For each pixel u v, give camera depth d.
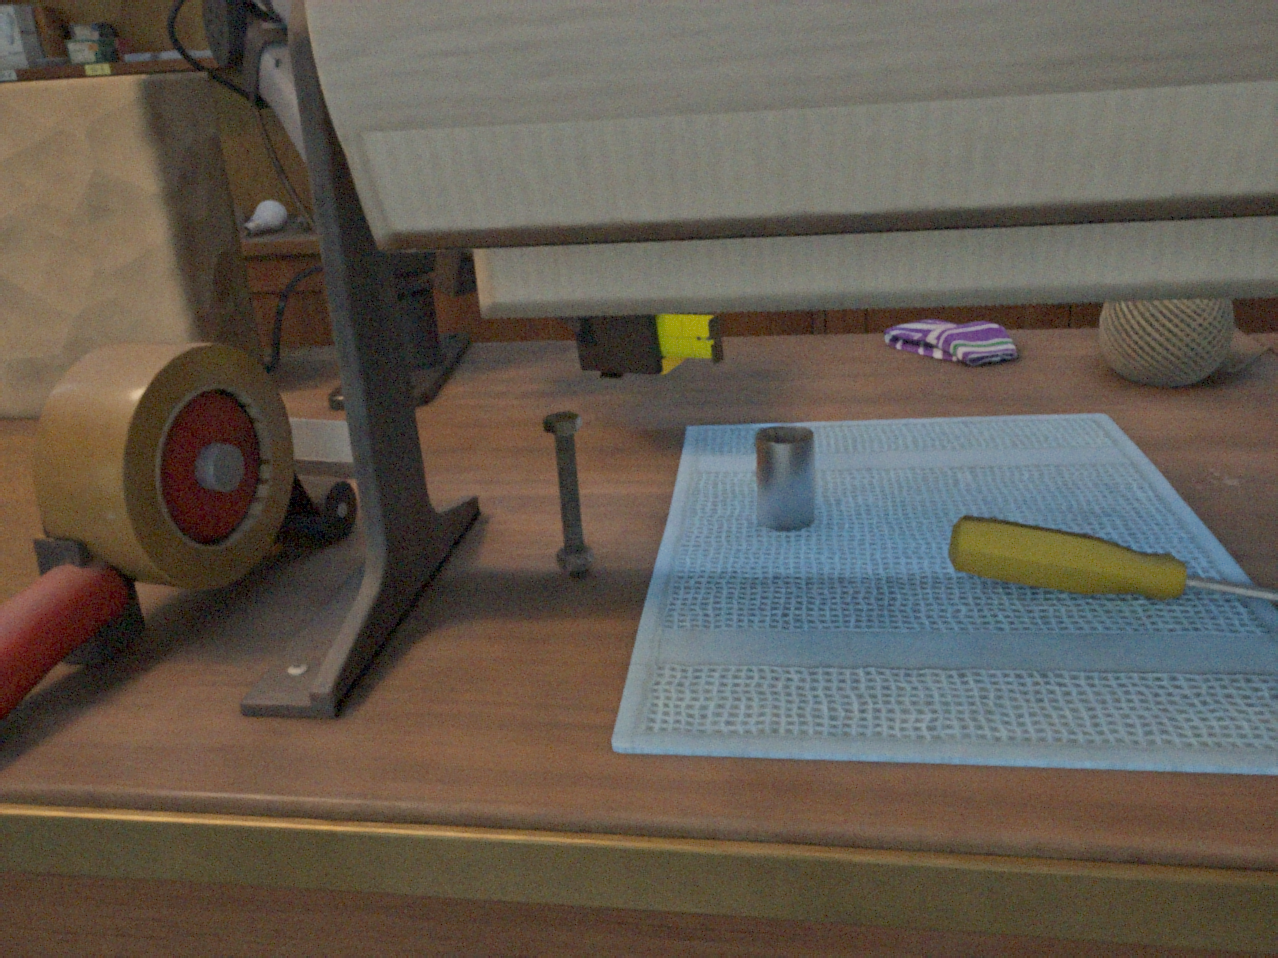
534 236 0.399
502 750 0.403
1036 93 0.341
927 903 0.350
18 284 0.805
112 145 0.763
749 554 0.537
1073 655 0.434
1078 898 0.340
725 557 0.536
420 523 0.520
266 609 0.521
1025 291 0.491
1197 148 0.346
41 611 0.442
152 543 0.462
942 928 0.353
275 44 0.893
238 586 0.546
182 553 0.479
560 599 0.511
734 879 0.358
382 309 0.475
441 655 0.470
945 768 0.377
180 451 0.480
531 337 2.115
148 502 0.459
